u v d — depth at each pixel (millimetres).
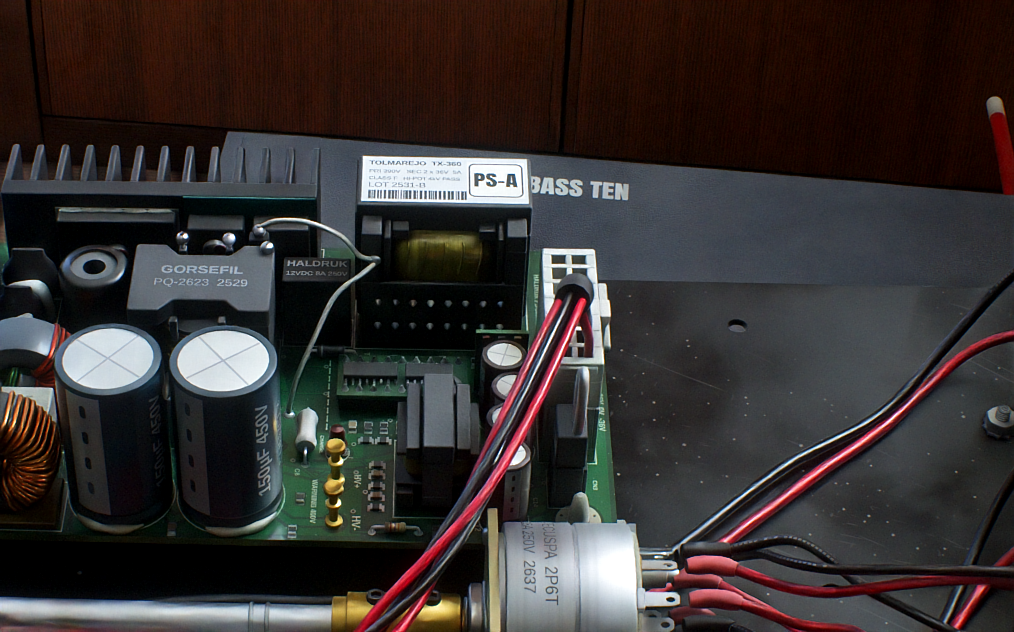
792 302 440
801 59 1589
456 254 399
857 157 1640
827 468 402
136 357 362
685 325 435
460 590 382
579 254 396
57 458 371
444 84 1639
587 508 376
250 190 406
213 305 387
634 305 439
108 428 360
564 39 1601
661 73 1611
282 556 388
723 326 435
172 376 359
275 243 406
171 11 1623
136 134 1704
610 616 330
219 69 1653
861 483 403
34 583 382
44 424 368
